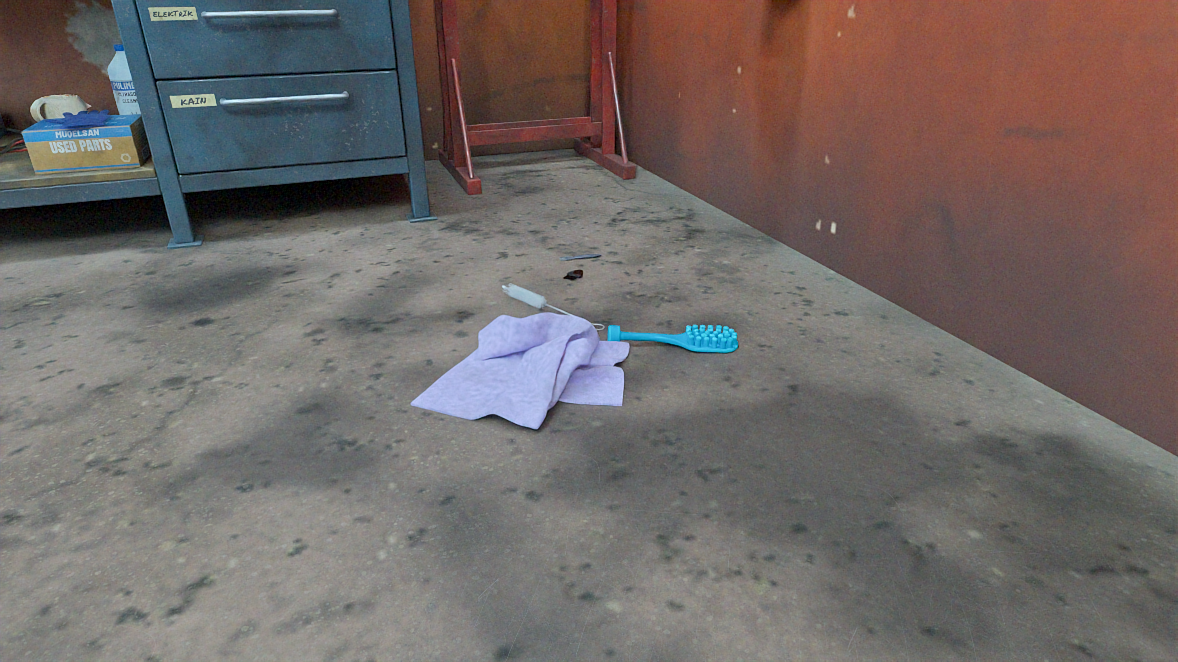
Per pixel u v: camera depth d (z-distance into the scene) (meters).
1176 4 0.870
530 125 2.312
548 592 0.747
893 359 1.189
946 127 1.209
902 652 0.680
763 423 1.023
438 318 1.334
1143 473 0.919
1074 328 1.055
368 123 1.713
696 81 1.940
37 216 1.896
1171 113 0.893
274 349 1.227
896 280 1.372
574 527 0.833
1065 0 0.992
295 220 1.860
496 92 2.424
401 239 1.726
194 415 1.046
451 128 2.134
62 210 1.943
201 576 0.768
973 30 1.133
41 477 0.919
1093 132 0.985
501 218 1.869
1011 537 0.817
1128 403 1.000
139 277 1.517
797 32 1.524
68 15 1.950
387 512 0.857
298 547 0.806
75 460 0.950
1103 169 0.981
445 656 0.677
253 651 0.683
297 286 1.471
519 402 1.041
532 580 0.761
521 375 1.112
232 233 1.769
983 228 1.173
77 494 0.889
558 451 0.965
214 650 0.684
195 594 0.746
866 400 1.077
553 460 0.947
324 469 0.932
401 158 1.780
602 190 2.103
